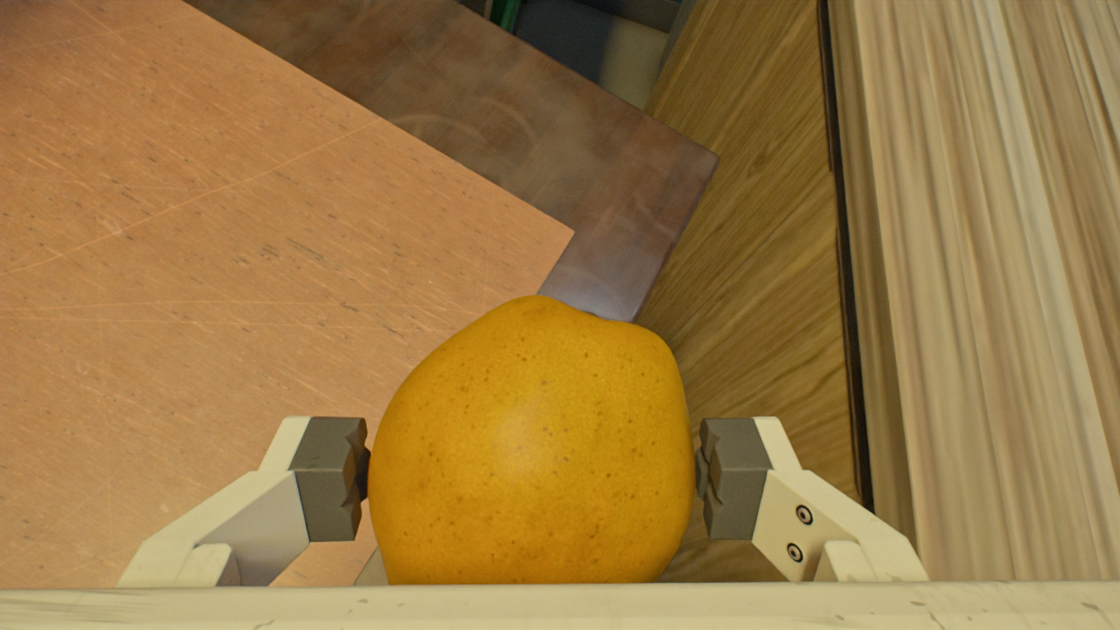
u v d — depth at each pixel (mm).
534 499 116
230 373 320
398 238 368
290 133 378
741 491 129
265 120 378
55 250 324
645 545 124
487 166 401
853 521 115
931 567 485
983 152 677
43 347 306
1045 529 519
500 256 378
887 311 575
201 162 359
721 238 1042
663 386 130
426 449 121
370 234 365
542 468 117
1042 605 93
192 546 106
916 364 554
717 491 129
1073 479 544
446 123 407
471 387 123
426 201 381
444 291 362
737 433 135
